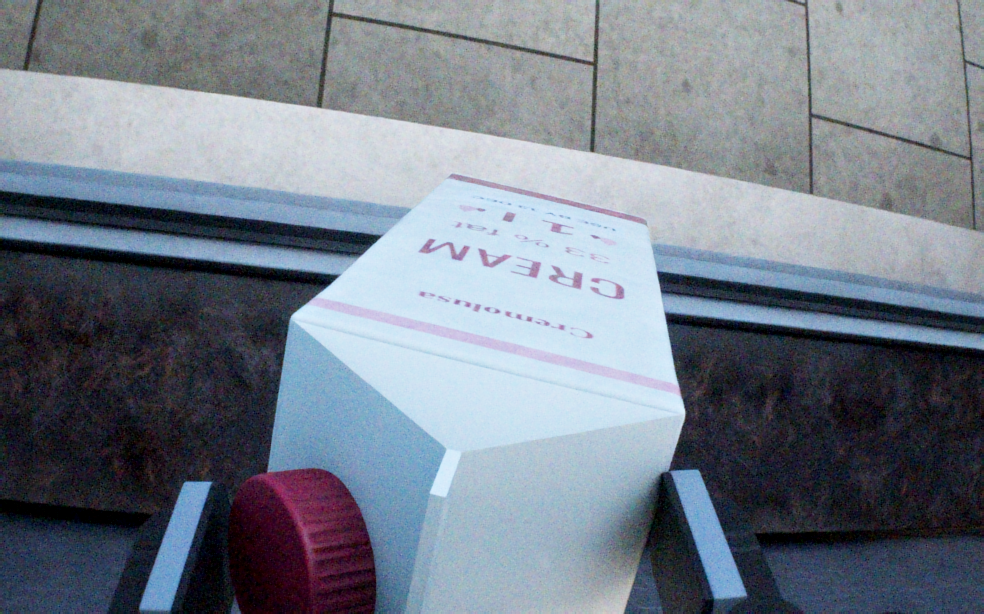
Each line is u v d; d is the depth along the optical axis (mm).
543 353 182
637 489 169
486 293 211
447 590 146
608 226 313
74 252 846
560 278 236
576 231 292
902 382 1168
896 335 1120
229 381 890
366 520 154
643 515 173
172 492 861
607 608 177
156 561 148
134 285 867
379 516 151
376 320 179
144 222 831
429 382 168
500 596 155
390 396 165
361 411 155
